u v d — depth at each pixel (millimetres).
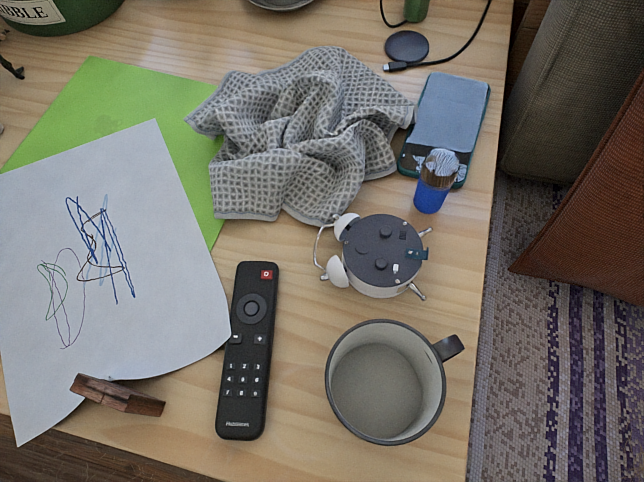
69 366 397
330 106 443
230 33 581
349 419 364
